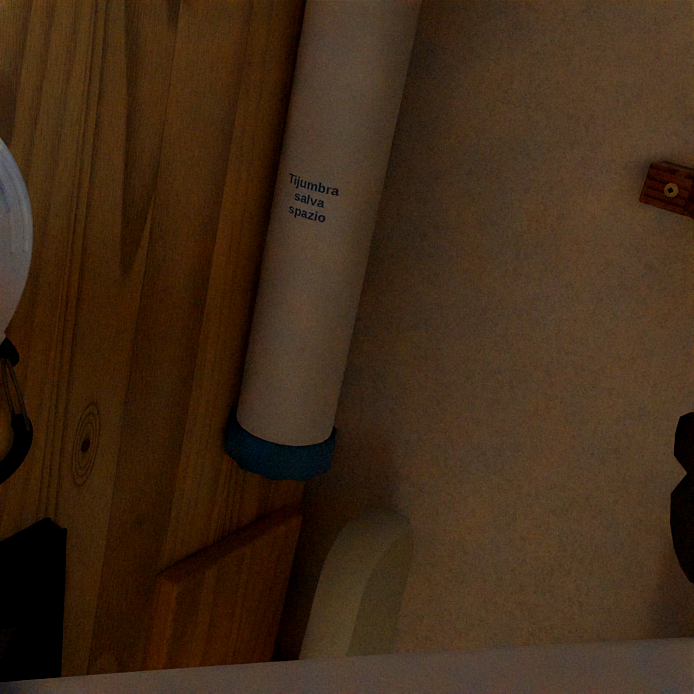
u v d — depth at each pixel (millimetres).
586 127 518
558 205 534
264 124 487
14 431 416
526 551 584
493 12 534
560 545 571
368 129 469
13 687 52
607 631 565
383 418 623
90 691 51
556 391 554
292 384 511
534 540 580
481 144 552
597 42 507
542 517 574
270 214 507
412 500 622
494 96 542
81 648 518
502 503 587
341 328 510
